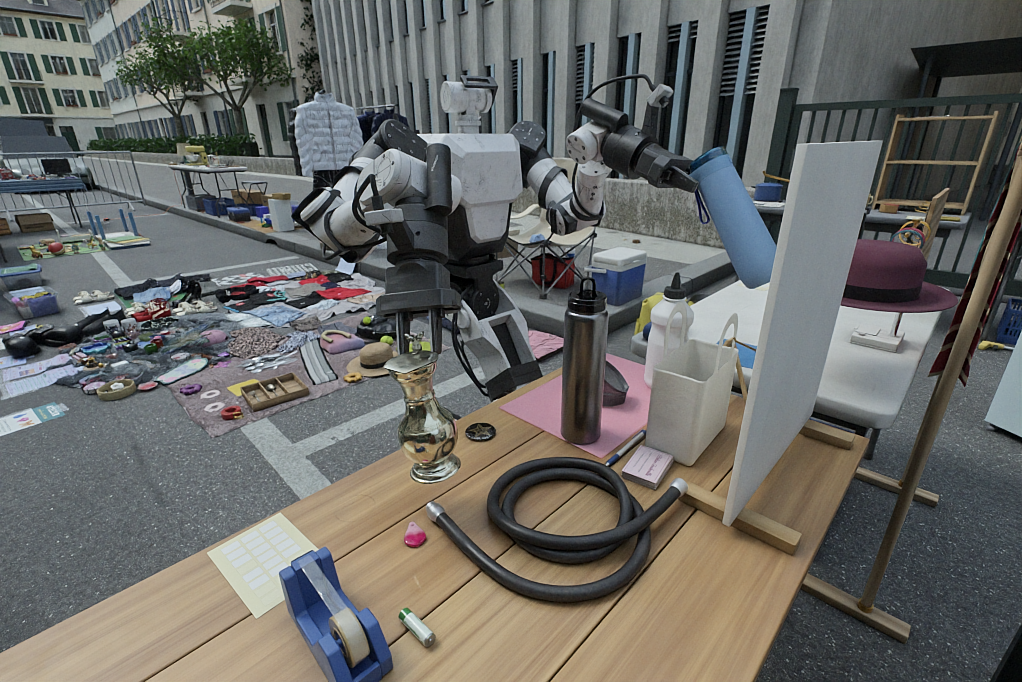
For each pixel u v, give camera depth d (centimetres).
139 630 54.9
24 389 264.3
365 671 48.2
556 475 77.6
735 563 62.7
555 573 61.6
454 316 129.0
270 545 66.2
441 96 117.2
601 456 83.6
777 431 73.2
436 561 63.5
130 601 58.4
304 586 55.4
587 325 78.1
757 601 57.6
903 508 119.7
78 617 56.5
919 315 148.7
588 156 98.5
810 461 82.3
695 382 75.7
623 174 97.4
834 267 72.6
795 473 79.4
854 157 63.7
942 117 313.2
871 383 108.1
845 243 74.0
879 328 132.4
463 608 57.1
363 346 310.5
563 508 72.4
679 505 72.7
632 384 108.0
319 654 49.1
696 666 50.6
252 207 787.0
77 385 266.4
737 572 61.4
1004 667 90.0
